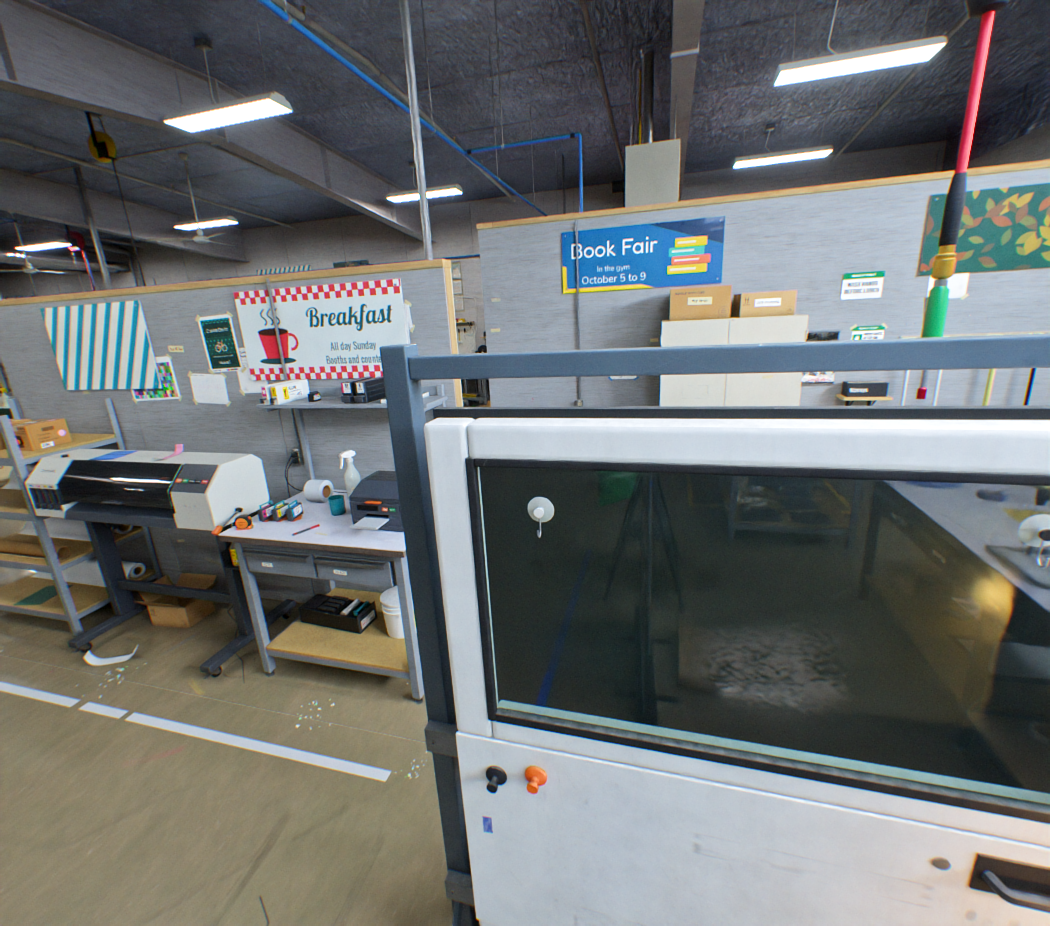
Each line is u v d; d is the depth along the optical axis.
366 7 4.092
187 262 12.042
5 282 13.888
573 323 4.070
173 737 2.406
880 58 4.102
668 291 3.807
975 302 3.311
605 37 4.723
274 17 4.137
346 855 1.827
